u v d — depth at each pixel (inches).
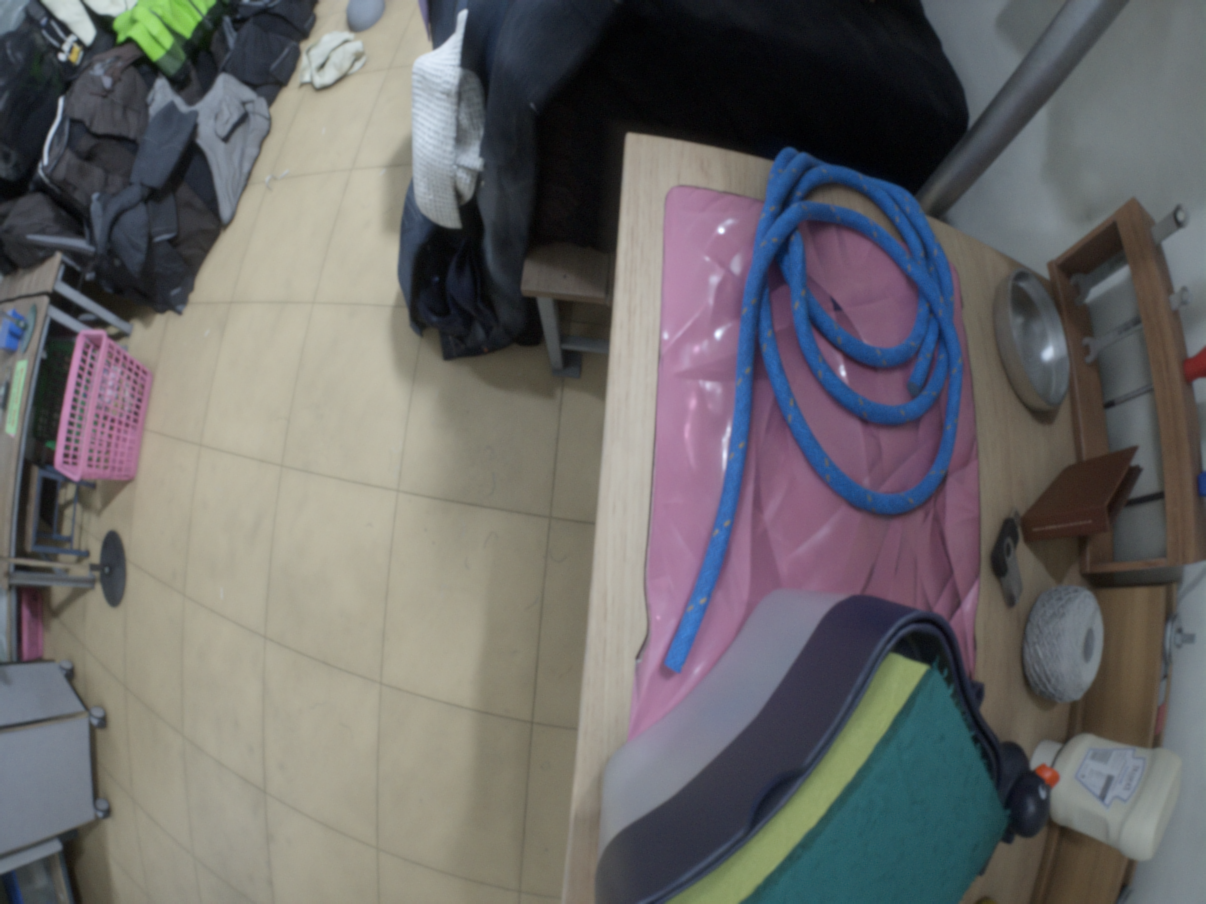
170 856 30.27
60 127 20.45
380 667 36.83
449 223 25.25
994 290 10.98
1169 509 5.29
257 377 42.20
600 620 9.43
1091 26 3.89
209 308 44.13
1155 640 5.22
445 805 34.42
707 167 11.53
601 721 9.02
